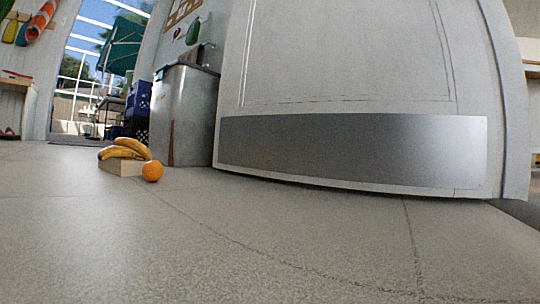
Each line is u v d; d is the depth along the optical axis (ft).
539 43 4.452
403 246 0.595
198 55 4.282
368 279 0.427
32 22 2.143
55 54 3.347
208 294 0.359
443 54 1.161
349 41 1.653
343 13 1.685
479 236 0.514
